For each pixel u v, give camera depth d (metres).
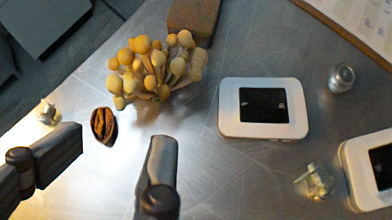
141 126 0.222
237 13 0.247
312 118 0.134
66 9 1.461
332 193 0.081
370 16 0.134
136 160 0.201
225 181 0.149
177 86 0.207
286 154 0.132
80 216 0.184
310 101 0.143
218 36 0.243
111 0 1.672
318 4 0.184
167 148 0.072
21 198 0.065
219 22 0.254
